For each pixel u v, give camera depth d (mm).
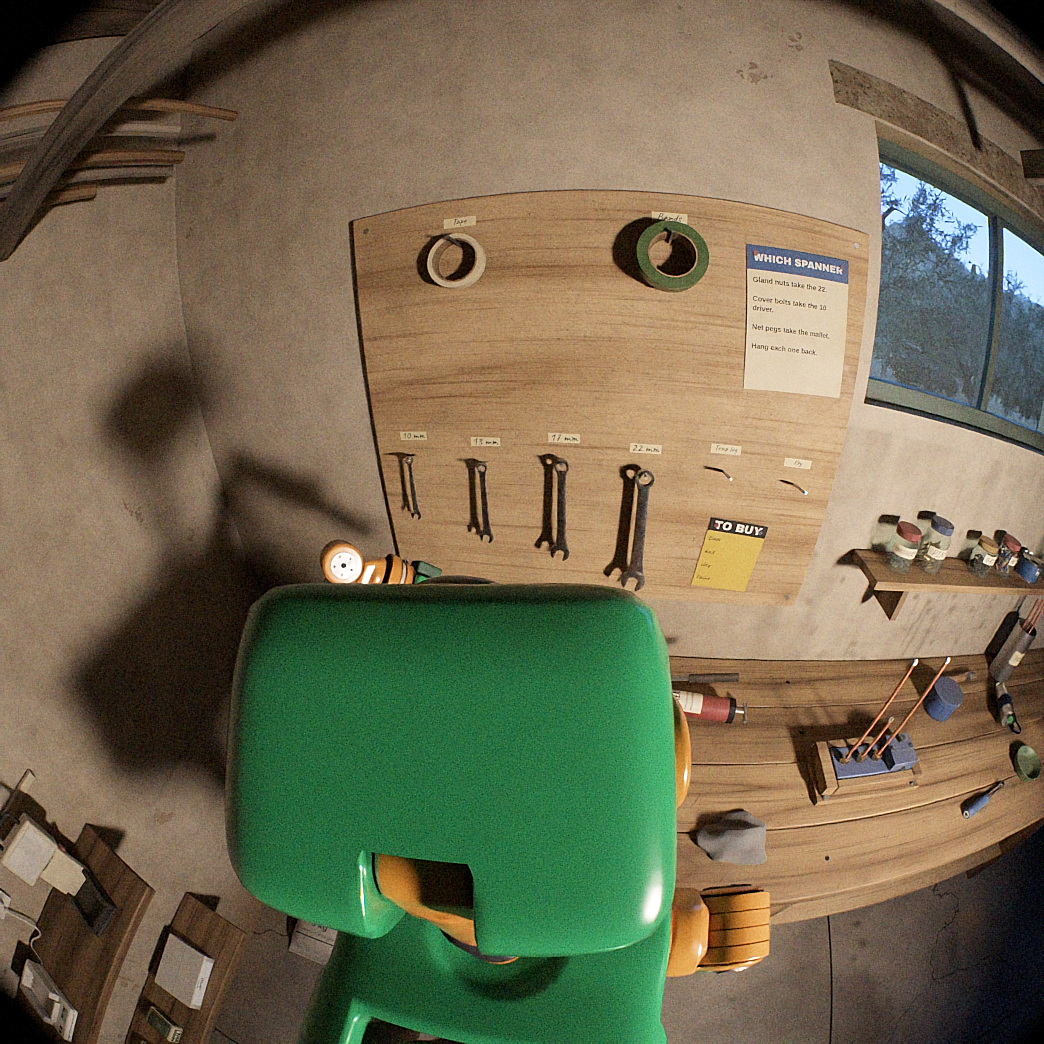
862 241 499
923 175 424
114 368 620
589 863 91
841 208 492
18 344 334
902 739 660
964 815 509
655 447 790
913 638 925
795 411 698
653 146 517
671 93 449
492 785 101
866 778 648
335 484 986
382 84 484
